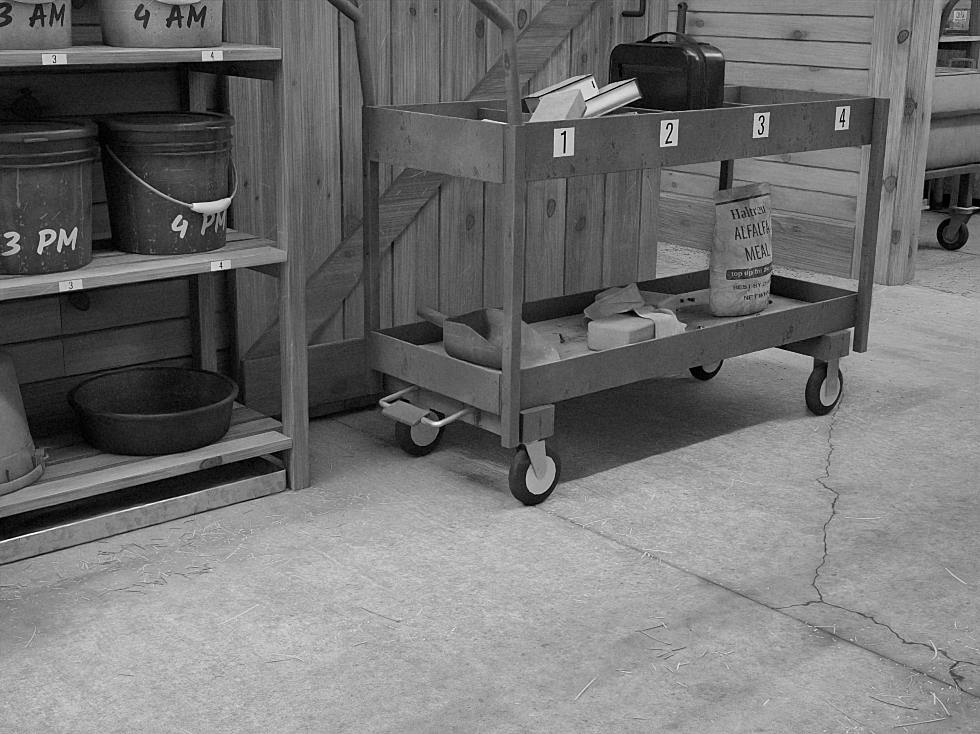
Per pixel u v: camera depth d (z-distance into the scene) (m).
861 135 3.032
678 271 4.790
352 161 2.999
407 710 1.870
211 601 2.190
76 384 2.750
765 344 2.965
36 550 2.345
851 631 2.121
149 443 2.509
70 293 2.704
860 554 2.410
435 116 2.482
